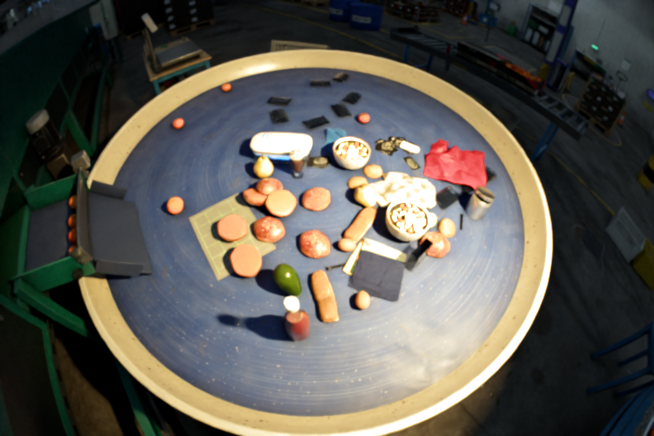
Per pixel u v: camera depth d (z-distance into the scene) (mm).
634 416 389
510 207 1067
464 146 1312
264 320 760
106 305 684
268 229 907
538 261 807
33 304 443
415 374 669
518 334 614
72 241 604
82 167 730
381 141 1287
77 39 1652
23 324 383
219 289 811
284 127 1333
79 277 556
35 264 520
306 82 1653
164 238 912
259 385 641
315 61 1792
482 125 1389
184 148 1228
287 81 1660
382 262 875
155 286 795
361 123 1376
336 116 1407
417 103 1552
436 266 887
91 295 643
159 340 686
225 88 1549
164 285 801
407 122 1408
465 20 6922
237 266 818
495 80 2215
